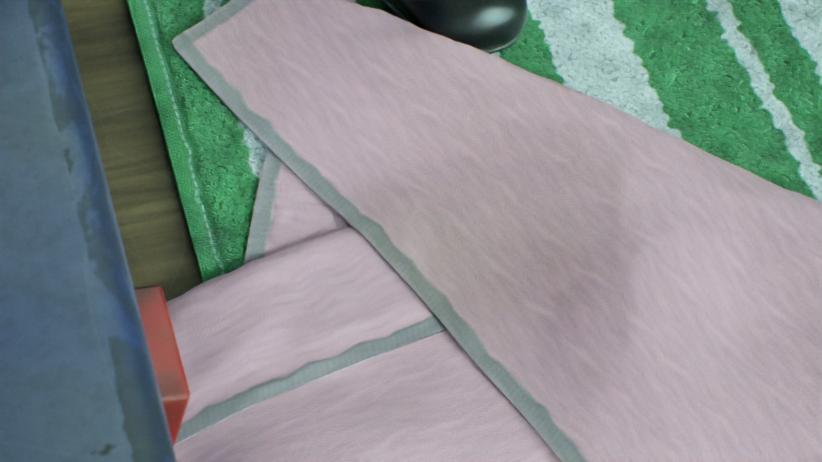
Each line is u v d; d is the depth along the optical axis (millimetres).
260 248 479
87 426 201
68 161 225
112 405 203
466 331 463
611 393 449
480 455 440
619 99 522
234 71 516
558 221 484
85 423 202
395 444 438
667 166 486
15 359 206
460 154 498
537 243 481
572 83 524
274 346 457
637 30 539
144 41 524
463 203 488
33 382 205
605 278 469
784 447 447
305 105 509
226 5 528
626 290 465
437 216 485
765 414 450
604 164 488
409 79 505
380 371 455
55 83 234
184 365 454
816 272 473
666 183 483
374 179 494
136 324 214
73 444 200
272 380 450
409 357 459
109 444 200
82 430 201
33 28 239
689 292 467
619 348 455
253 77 515
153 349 282
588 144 491
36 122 228
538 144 495
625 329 458
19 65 234
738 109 522
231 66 517
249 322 461
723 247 475
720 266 473
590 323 461
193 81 515
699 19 543
